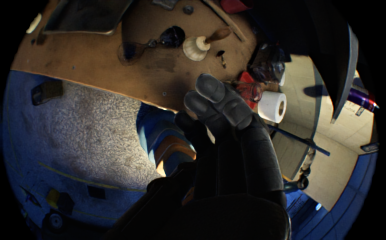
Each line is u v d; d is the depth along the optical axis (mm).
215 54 314
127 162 1203
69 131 765
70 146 806
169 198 55
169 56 265
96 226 1280
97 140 963
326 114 565
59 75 138
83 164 939
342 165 512
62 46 107
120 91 246
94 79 202
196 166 94
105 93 865
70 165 844
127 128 1082
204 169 77
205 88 61
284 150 1697
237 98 61
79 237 661
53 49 89
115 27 149
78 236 664
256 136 50
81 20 101
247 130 57
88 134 895
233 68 360
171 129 820
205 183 69
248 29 320
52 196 570
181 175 80
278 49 256
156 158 738
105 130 978
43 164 570
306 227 1734
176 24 232
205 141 90
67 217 872
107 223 1378
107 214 1312
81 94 740
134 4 156
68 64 144
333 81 167
